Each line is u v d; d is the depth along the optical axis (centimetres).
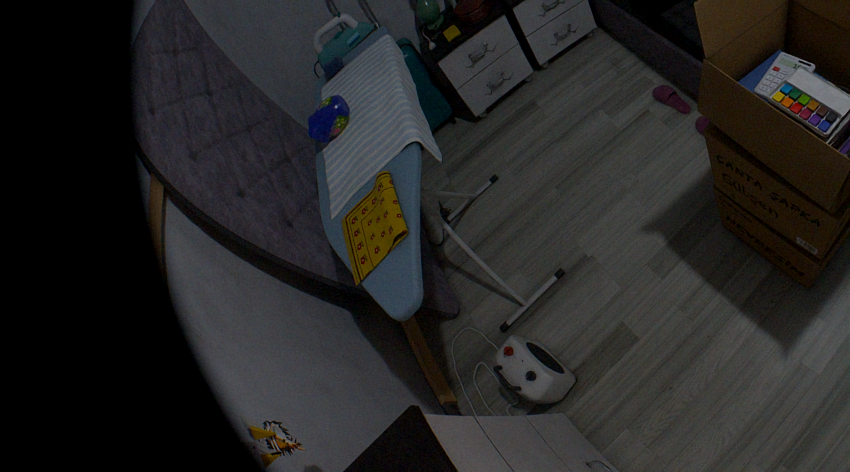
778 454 87.0
